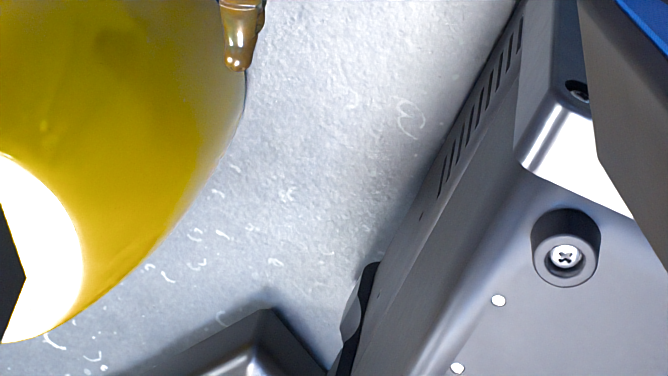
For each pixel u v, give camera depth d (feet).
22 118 0.981
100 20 1.089
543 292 0.854
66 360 1.508
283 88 1.287
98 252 1.006
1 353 1.518
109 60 1.061
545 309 0.860
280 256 1.389
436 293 0.928
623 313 0.852
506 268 0.849
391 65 1.256
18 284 0.287
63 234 0.983
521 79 0.892
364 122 1.292
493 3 1.208
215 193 1.362
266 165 1.335
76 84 1.025
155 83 1.088
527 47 0.928
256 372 1.356
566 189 0.813
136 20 1.116
